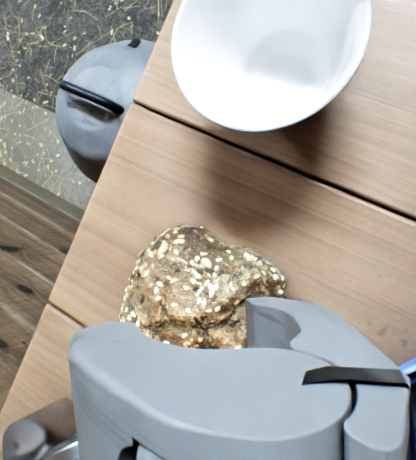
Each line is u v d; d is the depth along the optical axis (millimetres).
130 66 839
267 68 252
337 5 205
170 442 94
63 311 311
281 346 163
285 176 252
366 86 238
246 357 120
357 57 178
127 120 294
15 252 803
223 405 97
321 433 87
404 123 230
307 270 245
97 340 147
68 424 293
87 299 299
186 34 215
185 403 99
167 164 281
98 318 295
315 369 110
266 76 252
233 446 86
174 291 237
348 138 241
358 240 236
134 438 103
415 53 230
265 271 238
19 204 1123
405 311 226
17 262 762
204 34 224
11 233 892
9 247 814
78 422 137
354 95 241
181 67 211
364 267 234
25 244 865
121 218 292
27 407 313
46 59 1486
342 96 243
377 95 236
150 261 253
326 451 88
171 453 94
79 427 137
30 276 729
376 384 102
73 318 307
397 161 231
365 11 178
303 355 119
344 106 242
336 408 93
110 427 113
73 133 874
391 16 236
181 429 91
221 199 266
